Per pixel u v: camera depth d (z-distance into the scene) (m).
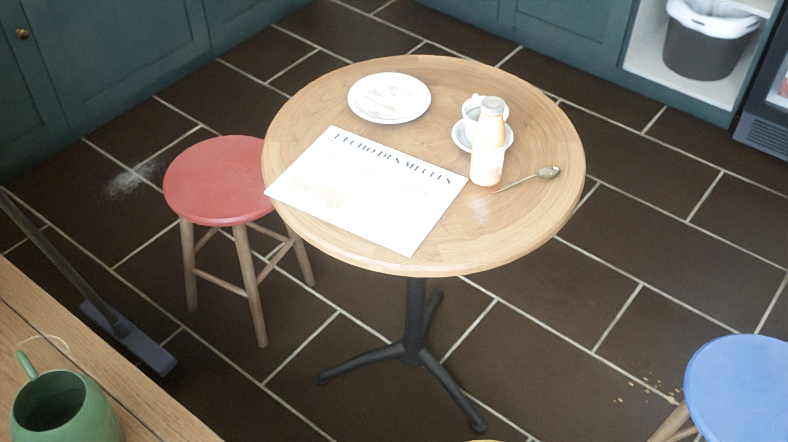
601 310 2.058
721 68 2.550
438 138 1.410
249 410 1.839
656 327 2.020
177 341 1.977
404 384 1.893
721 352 1.419
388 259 1.203
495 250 1.218
